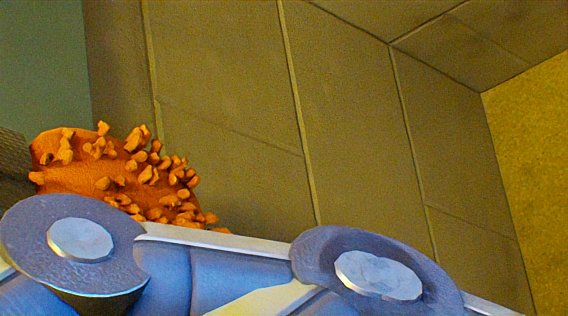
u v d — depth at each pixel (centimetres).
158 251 12.2
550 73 150.4
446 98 148.1
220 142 108.2
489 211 144.6
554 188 146.1
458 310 13.1
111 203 82.6
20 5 92.3
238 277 12.4
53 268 11.6
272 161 113.4
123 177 84.8
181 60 108.7
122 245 12.2
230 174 107.5
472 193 143.1
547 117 149.2
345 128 126.2
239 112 112.5
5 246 11.6
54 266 11.6
